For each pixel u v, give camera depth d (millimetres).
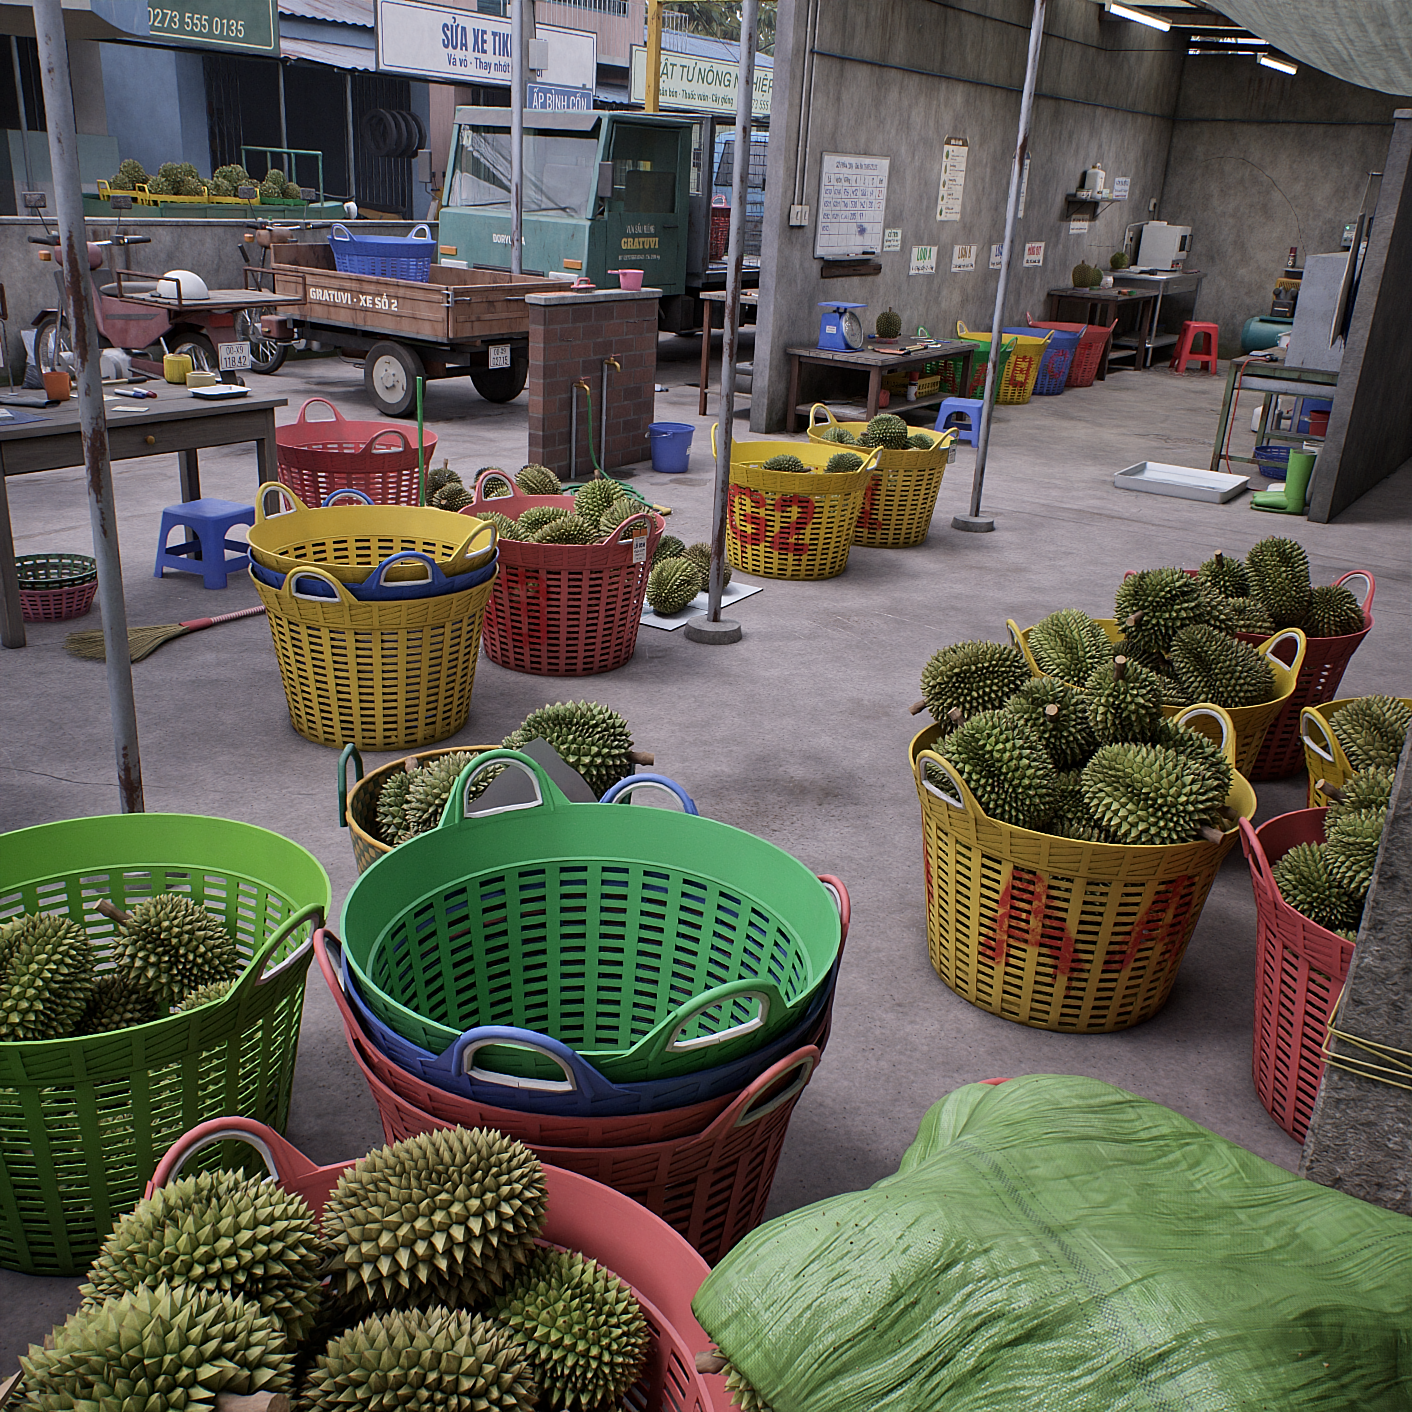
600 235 10599
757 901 2239
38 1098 1961
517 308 8921
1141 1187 1427
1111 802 2728
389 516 4399
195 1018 1985
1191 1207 1429
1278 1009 2577
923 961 3127
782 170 8666
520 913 2336
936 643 5275
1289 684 3609
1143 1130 1512
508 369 9649
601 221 10570
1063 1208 1360
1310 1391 1194
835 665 4975
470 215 11050
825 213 9177
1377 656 5423
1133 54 13078
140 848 2535
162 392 5241
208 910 2548
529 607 4591
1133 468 8463
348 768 3922
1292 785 4187
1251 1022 2975
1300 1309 1268
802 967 2138
